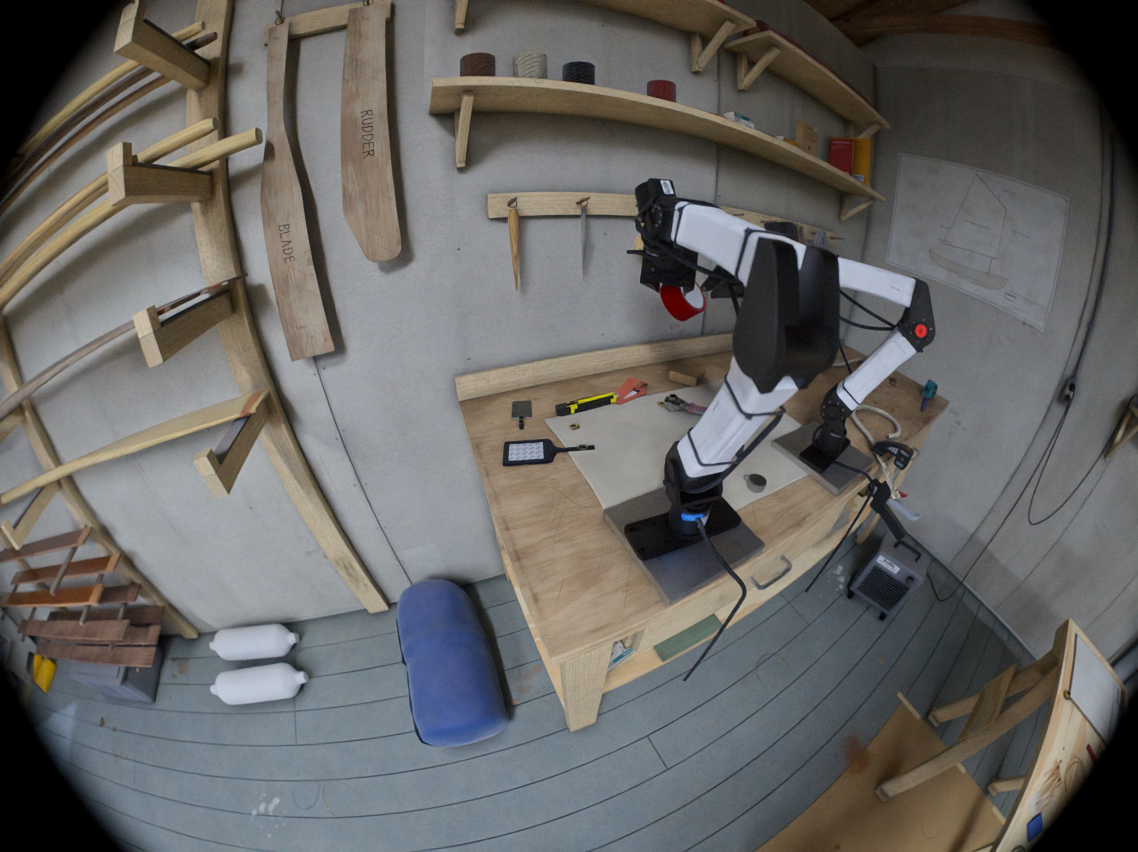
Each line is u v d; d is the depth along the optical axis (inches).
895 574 40.14
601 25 22.55
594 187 32.68
